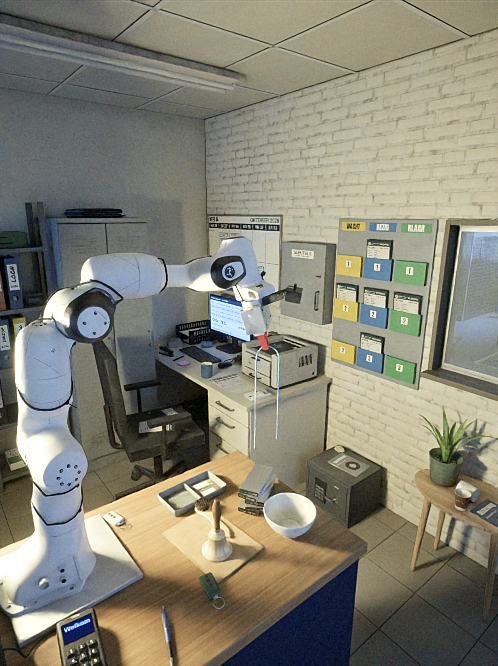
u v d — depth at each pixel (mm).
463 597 2081
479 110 1923
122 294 969
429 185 2159
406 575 2207
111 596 1001
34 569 963
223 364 3056
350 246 2591
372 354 2567
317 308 2771
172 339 3581
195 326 3881
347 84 2440
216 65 2273
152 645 888
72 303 869
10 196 2833
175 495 1354
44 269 3013
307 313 2850
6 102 2711
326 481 2600
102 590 1001
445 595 2092
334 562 1100
